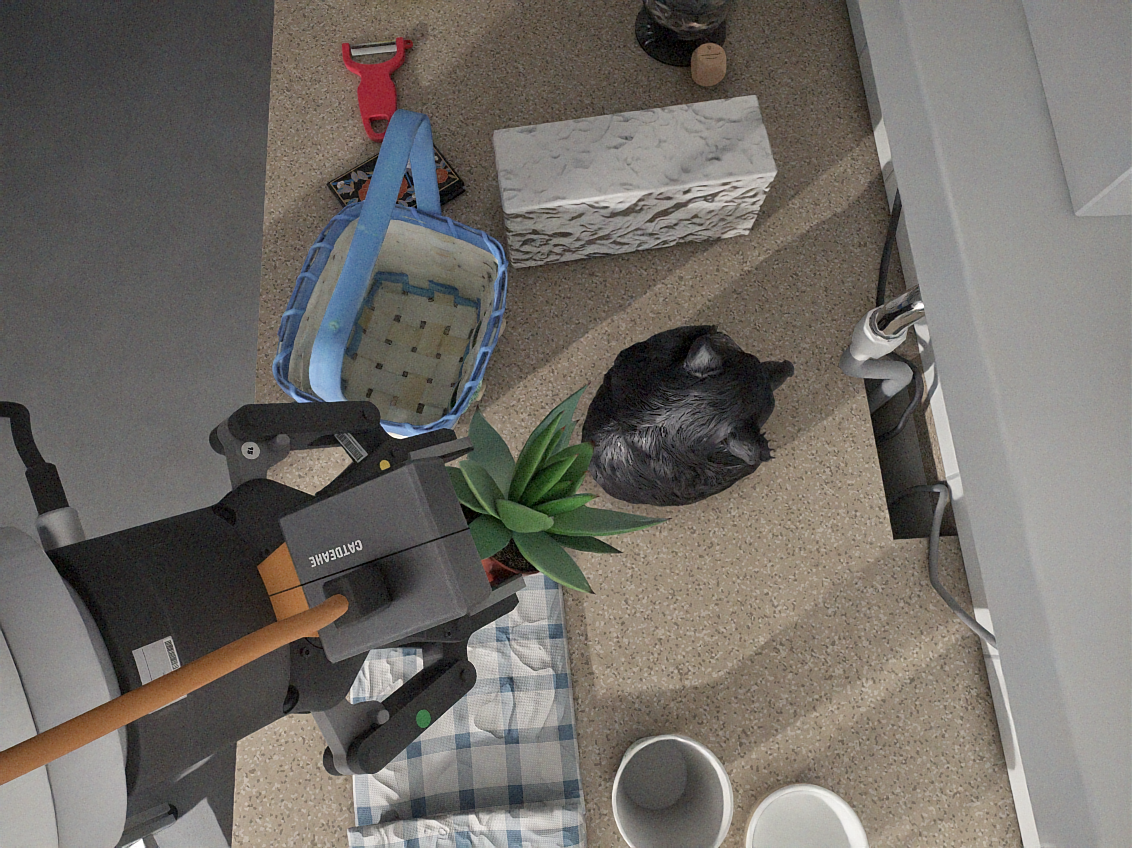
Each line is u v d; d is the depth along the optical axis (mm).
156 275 1732
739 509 662
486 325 626
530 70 790
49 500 225
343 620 177
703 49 762
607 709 616
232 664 143
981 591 625
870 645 631
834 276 726
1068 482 222
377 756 259
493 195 748
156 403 1647
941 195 252
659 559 650
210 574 220
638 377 565
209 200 1787
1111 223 246
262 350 701
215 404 1647
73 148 1825
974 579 634
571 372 697
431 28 804
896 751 609
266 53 1905
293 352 588
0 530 205
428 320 708
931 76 261
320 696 255
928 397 696
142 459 1612
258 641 148
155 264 1740
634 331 709
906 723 614
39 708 172
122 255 1746
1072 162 246
